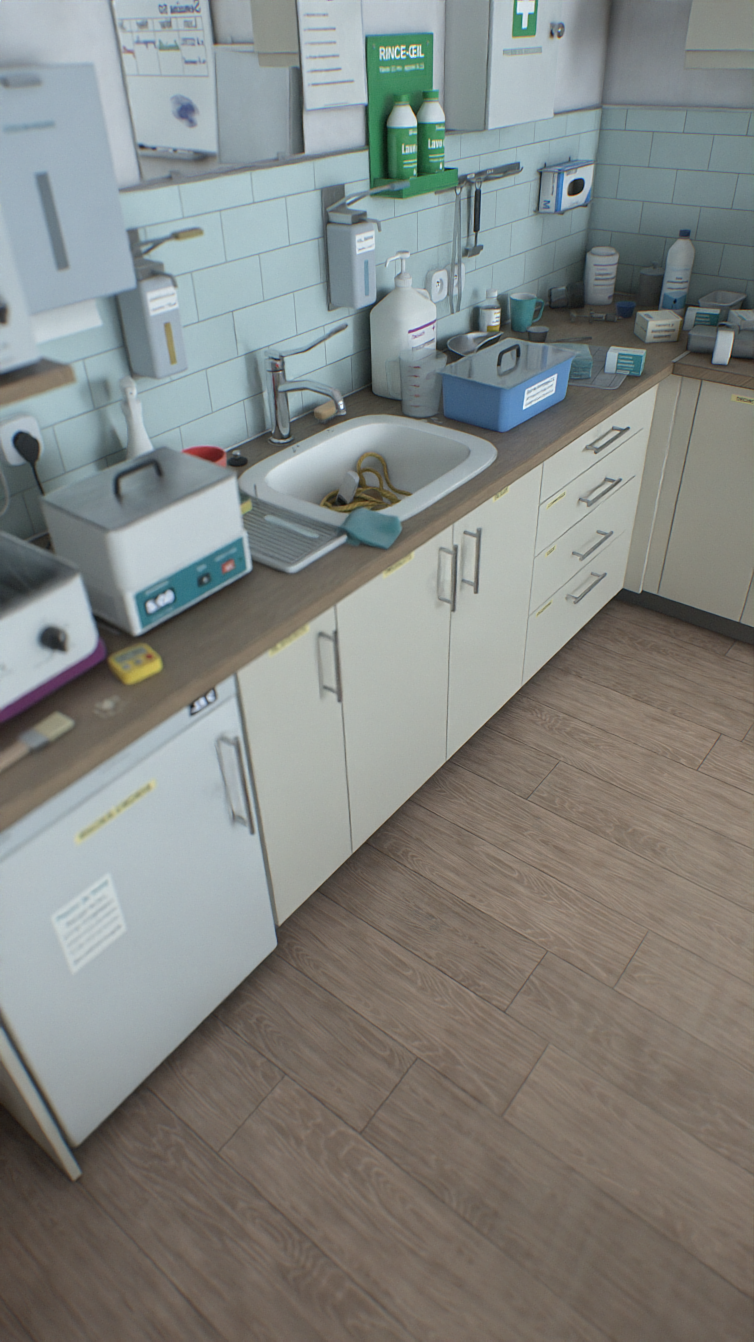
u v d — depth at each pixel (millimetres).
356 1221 1515
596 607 2828
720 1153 1592
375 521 1674
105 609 1407
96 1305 1425
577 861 2148
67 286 1424
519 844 2197
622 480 2591
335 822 1925
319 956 1947
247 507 1707
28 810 1143
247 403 2020
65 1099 1493
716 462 2570
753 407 2424
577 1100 1675
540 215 2741
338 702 1674
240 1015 1836
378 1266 1460
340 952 1954
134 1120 1665
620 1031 1787
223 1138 1634
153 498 1360
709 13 2248
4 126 1257
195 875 1560
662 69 2651
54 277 1400
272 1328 1394
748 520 2598
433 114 2065
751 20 2201
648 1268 1448
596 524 2551
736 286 2817
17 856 1203
